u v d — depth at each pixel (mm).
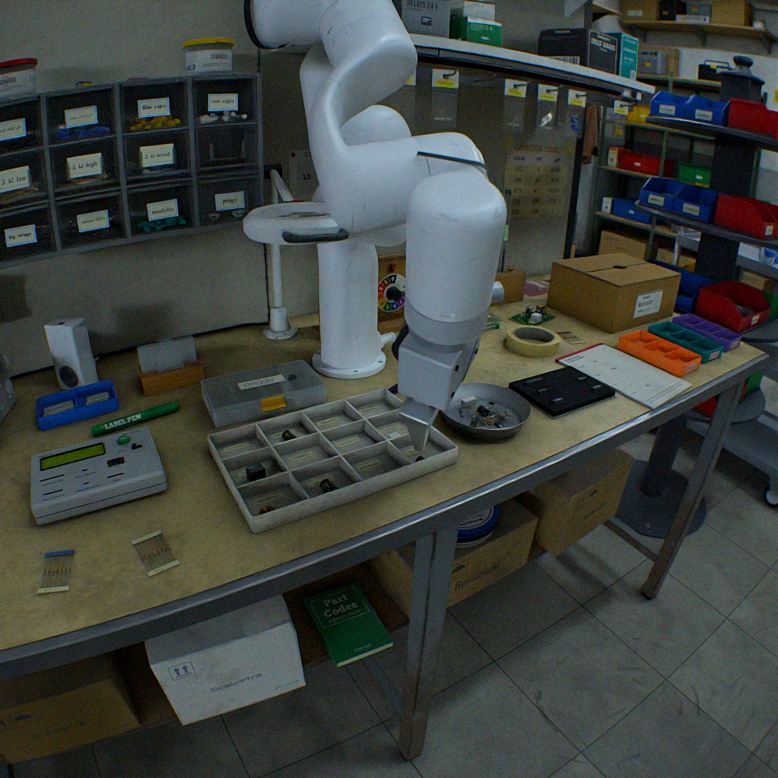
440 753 1029
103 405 747
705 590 1417
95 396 790
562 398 807
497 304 1209
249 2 470
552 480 1254
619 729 1049
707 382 897
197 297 993
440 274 399
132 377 862
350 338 853
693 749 965
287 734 1061
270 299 1077
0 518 536
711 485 1877
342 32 445
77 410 726
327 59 635
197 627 834
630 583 1469
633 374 902
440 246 378
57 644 401
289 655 900
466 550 1104
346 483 631
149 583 481
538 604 1417
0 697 672
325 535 556
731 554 1542
